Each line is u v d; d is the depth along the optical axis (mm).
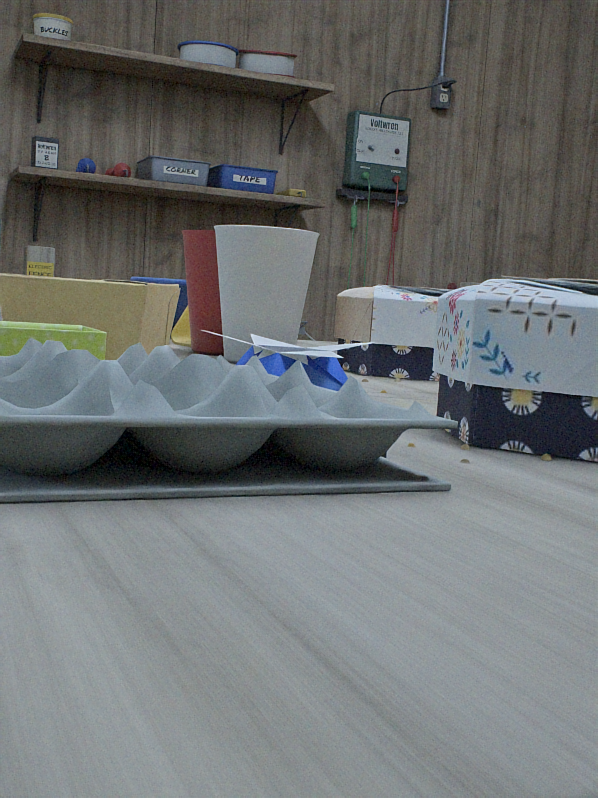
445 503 305
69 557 216
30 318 636
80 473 297
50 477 288
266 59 2953
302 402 306
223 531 249
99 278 3058
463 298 448
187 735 133
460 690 156
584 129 3679
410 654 170
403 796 121
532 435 422
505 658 172
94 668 154
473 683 159
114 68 2916
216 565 218
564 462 408
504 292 425
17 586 193
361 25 3283
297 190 3082
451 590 211
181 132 3097
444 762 131
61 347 415
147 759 126
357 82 3304
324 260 3342
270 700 147
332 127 3290
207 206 3160
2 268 2943
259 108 3185
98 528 243
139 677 152
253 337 646
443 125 3450
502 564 236
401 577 218
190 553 226
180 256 3147
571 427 414
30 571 203
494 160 3547
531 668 168
